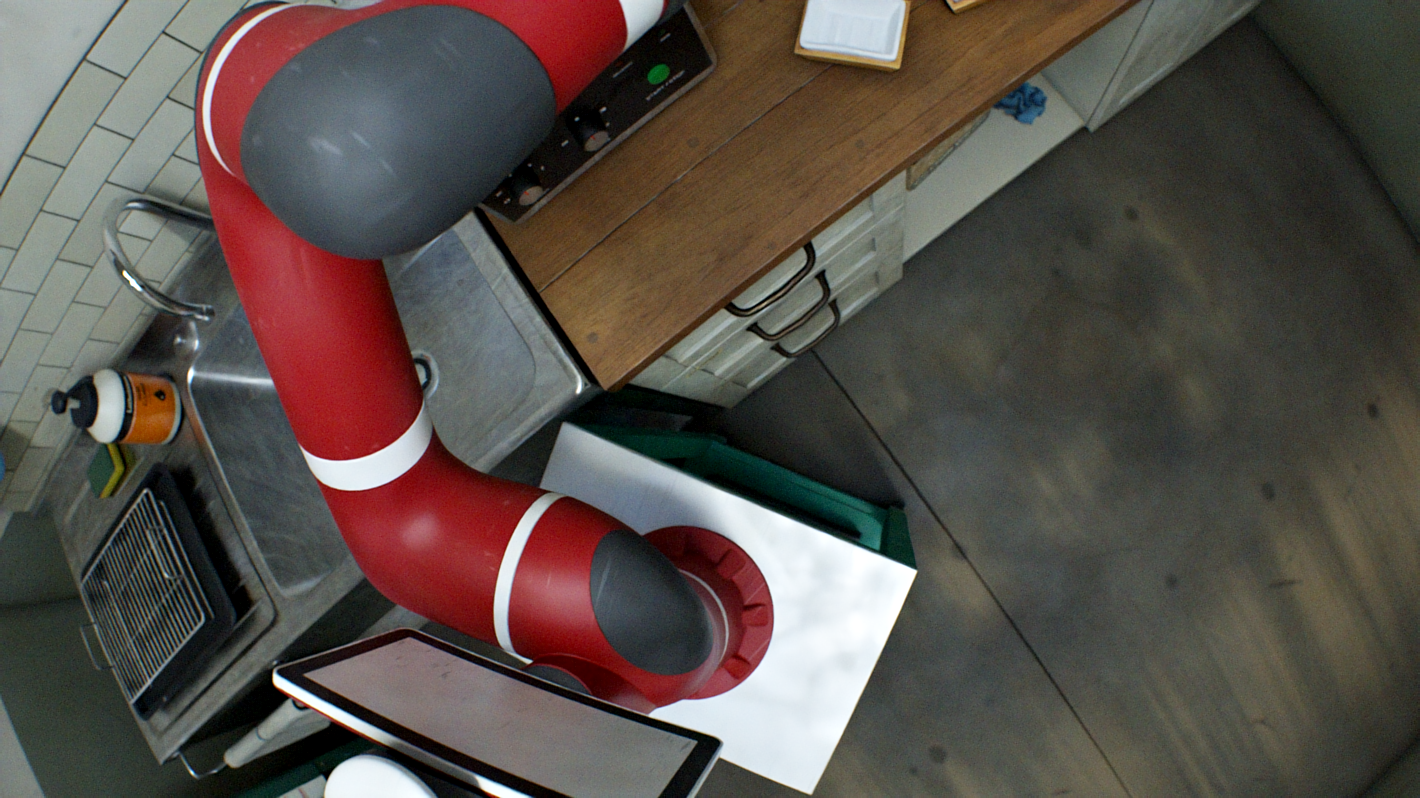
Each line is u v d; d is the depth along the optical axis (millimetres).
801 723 888
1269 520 1556
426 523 573
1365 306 1516
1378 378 1501
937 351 1737
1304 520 1534
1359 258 1522
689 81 892
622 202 939
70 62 590
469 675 503
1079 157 1688
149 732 1088
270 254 410
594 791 390
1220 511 1585
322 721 1329
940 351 1735
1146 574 1615
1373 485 1492
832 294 1370
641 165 937
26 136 608
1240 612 1558
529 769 395
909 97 878
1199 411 1608
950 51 871
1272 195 1582
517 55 280
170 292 1026
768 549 907
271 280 420
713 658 679
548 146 831
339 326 459
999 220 1721
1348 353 1524
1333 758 1462
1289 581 1534
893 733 1710
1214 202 1615
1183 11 1156
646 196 934
